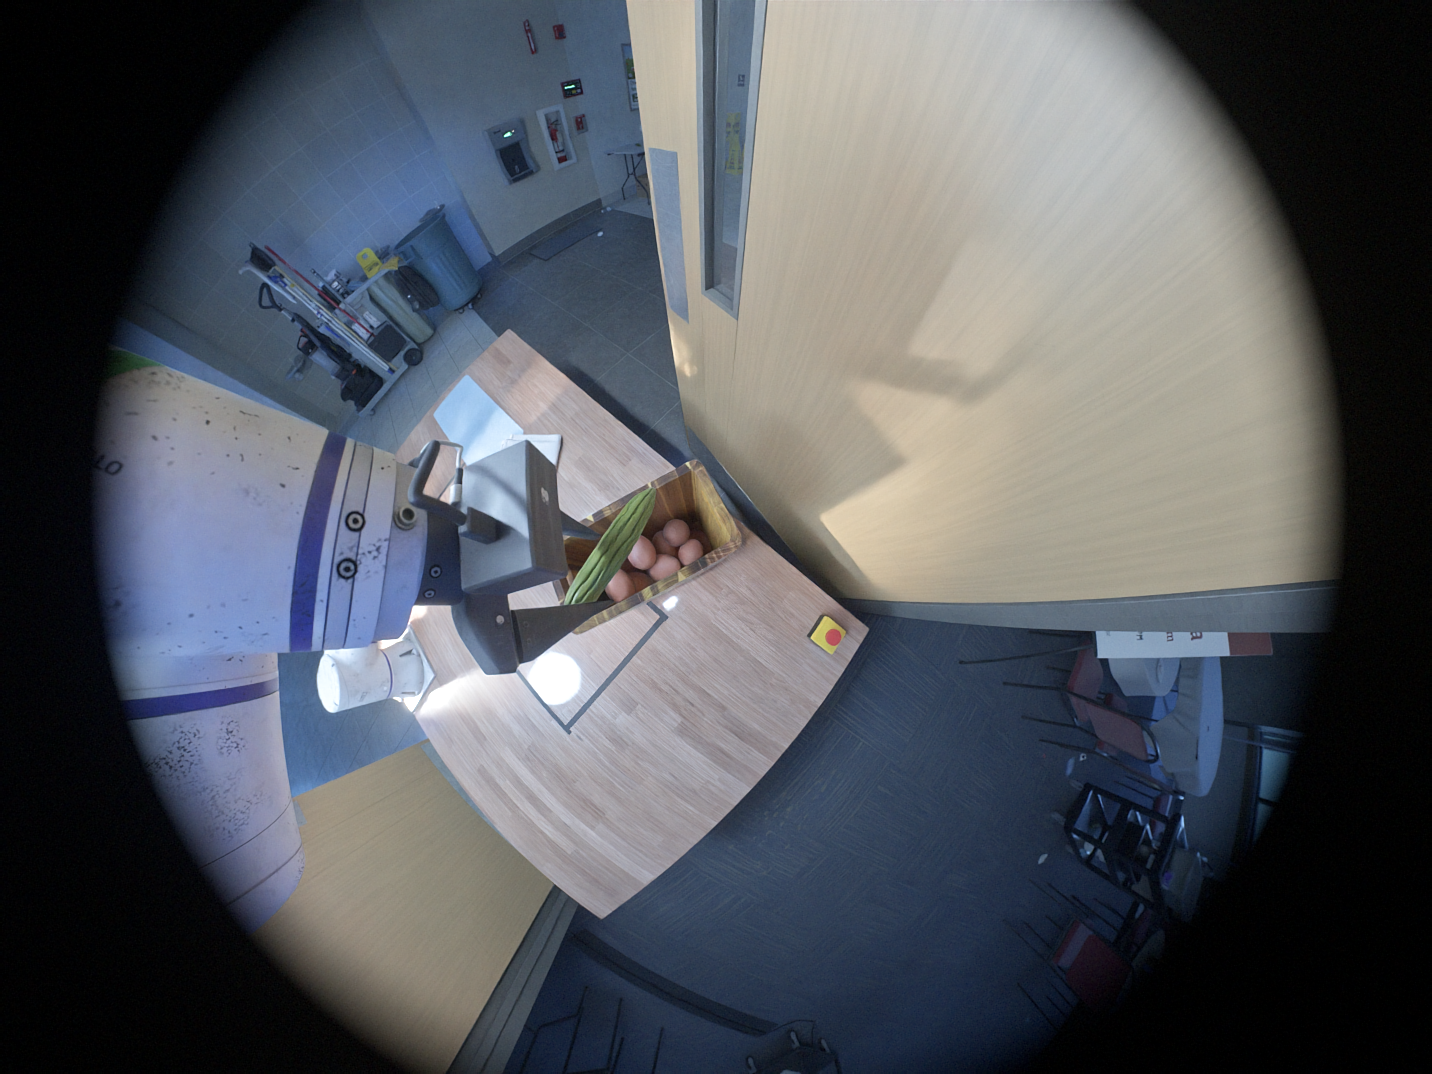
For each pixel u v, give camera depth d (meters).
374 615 0.062
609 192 2.671
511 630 0.141
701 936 0.680
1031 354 0.155
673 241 0.482
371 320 1.258
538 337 1.889
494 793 0.469
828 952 0.594
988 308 0.168
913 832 0.891
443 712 0.530
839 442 0.504
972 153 0.092
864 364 0.347
